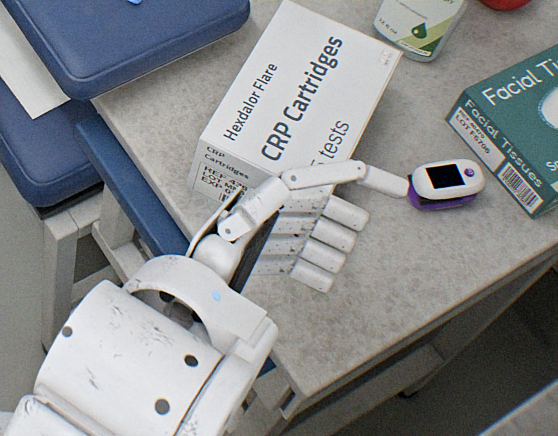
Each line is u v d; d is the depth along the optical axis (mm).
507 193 863
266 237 653
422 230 841
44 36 881
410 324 793
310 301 802
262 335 551
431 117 906
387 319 795
